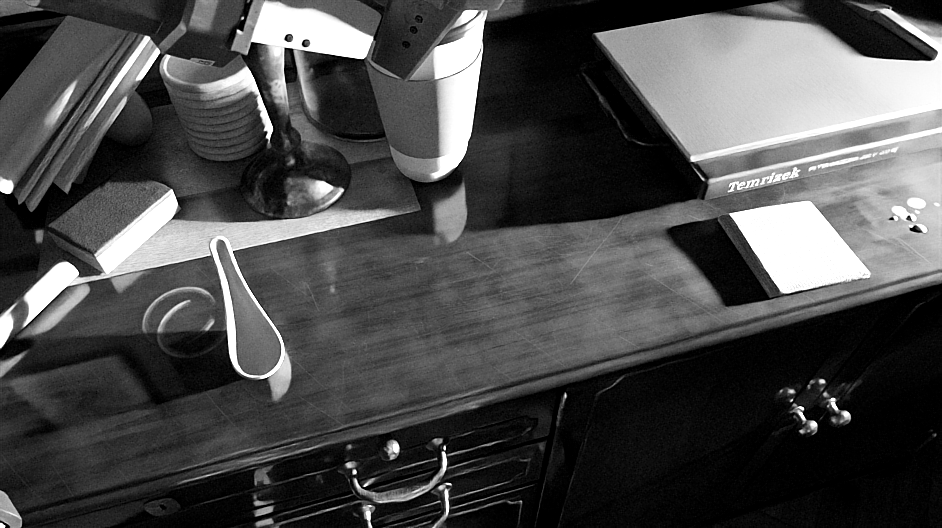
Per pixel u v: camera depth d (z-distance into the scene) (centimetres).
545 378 56.9
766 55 77.6
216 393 55.9
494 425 64.6
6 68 76.6
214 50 23.5
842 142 68.5
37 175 68.3
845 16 82.8
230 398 55.6
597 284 62.5
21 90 70.2
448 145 37.5
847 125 69.5
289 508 67.0
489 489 76.9
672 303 60.9
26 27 74.4
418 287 62.7
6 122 69.6
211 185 72.2
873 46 78.4
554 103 80.4
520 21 90.7
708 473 95.5
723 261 63.9
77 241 63.0
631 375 64.7
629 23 91.6
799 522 135.7
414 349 58.3
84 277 64.2
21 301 59.7
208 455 52.3
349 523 72.9
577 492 85.9
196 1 21.6
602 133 76.6
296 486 62.8
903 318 73.5
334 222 68.2
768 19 82.6
